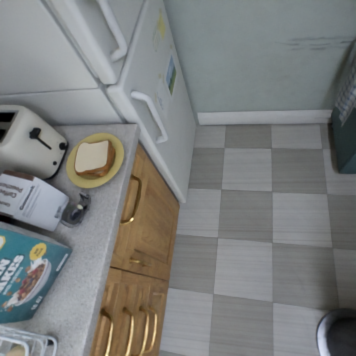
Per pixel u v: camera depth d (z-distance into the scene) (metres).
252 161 1.671
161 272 1.226
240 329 1.289
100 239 0.679
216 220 1.557
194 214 1.603
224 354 1.259
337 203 1.446
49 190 0.676
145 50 0.859
